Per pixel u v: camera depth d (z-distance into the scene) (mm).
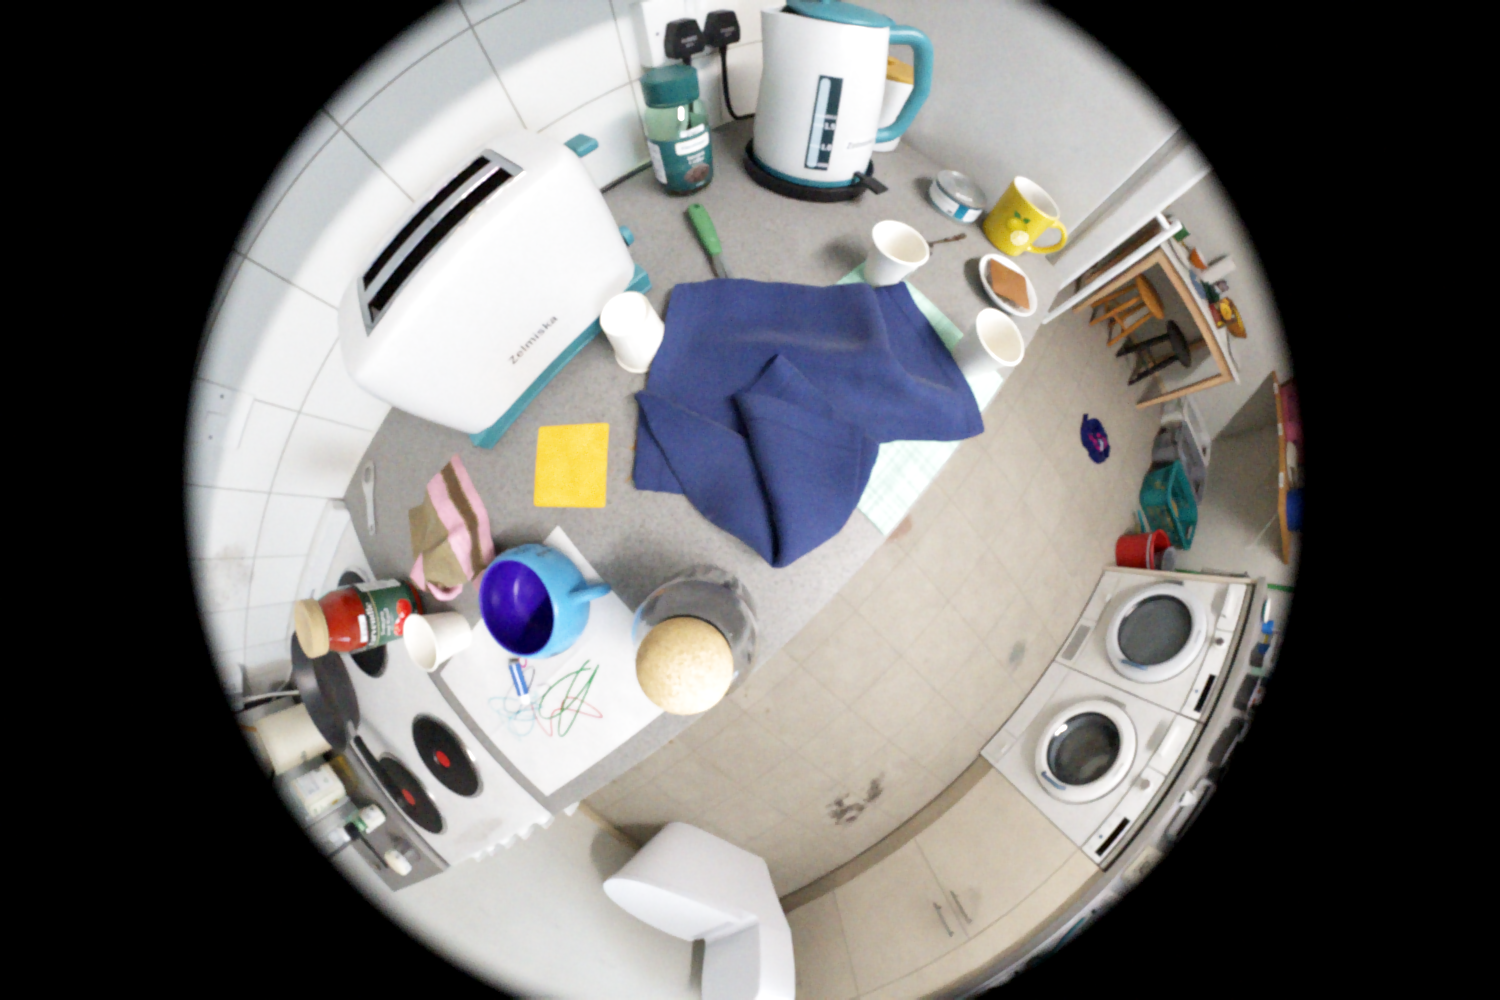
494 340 212
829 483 278
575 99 210
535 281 203
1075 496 1206
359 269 142
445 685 281
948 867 656
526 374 270
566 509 305
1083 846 355
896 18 177
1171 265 610
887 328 316
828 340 303
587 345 323
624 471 308
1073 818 471
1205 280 569
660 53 195
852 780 1083
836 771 1091
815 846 1035
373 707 286
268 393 137
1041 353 1285
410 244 139
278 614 227
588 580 297
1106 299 1191
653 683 159
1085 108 127
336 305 172
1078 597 1152
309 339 161
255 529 163
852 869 958
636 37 173
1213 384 678
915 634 1155
